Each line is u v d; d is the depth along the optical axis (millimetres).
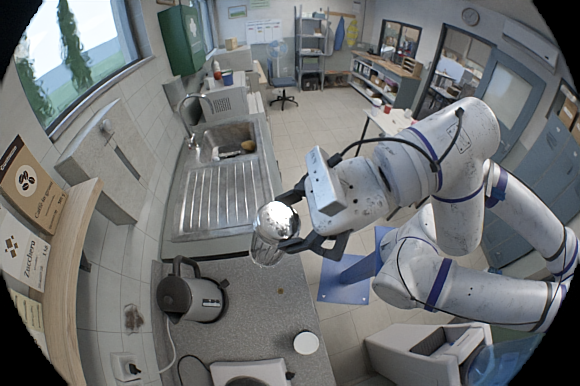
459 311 195
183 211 729
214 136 1199
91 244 258
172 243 622
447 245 203
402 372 405
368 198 193
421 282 300
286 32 2779
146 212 581
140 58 600
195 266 497
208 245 629
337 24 2737
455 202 167
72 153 178
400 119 1544
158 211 676
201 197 782
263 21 2502
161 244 634
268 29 2655
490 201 197
